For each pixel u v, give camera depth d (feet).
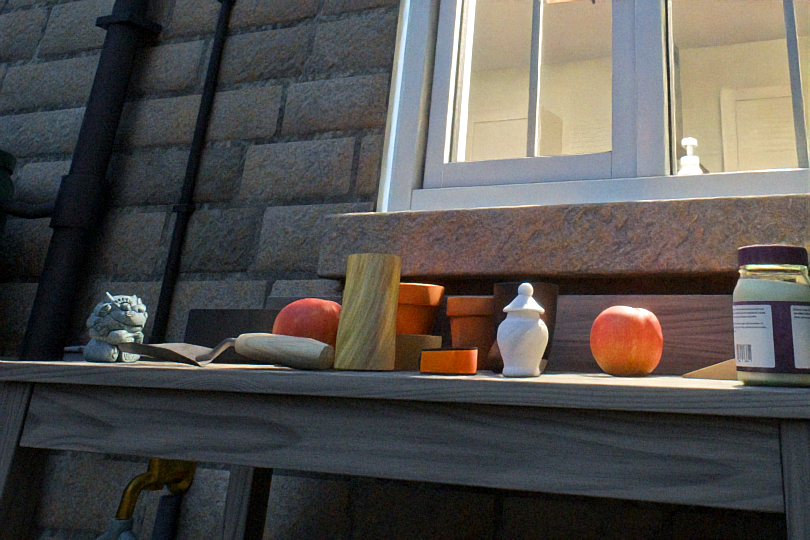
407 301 3.679
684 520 3.534
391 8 5.270
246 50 5.584
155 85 5.768
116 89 5.621
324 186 4.910
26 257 5.586
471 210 4.254
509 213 4.166
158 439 2.727
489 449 2.318
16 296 5.487
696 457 2.118
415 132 4.953
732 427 2.114
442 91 5.074
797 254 2.438
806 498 1.984
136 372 2.808
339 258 4.431
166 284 4.993
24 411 2.967
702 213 3.808
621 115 4.571
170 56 5.826
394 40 5.161
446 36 5.226
